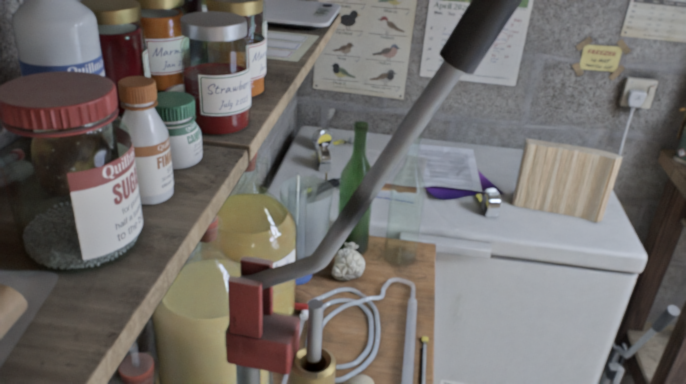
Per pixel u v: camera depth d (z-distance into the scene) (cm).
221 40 57.8
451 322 158.1
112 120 39.2
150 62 70.3
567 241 143.4
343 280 122.8
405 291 121.7
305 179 163.6
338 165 172.2
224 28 57.4
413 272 127.5
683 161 178.4
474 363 163.8
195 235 47.7
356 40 188.2
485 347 160.5
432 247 136.2
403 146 43.5
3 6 56.0
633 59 178.9
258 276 52.5
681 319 170.6
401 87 193.3
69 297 39.2
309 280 123.1
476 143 199.1
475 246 142.6
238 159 58.2
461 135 198.6
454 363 164.8
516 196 155.5
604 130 190.5
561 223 150.6
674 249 194.7
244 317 52.9
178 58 71.4
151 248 44.5
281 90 75.9
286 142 193.6
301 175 165.5
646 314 208.3
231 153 59.2
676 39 174.2
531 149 148.5
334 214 148.4
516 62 183.9
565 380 161.9
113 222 40.7
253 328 53.3
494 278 149.5
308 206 151.1
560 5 174.7
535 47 181.5
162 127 48.1
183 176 54.6
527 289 149.6
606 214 155.9
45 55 50.5
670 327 214.7
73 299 39.1
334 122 203.3
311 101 200.6
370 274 126.0
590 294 147.5
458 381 167.8
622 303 147.6
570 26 177.1
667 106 184.1
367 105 198.4
